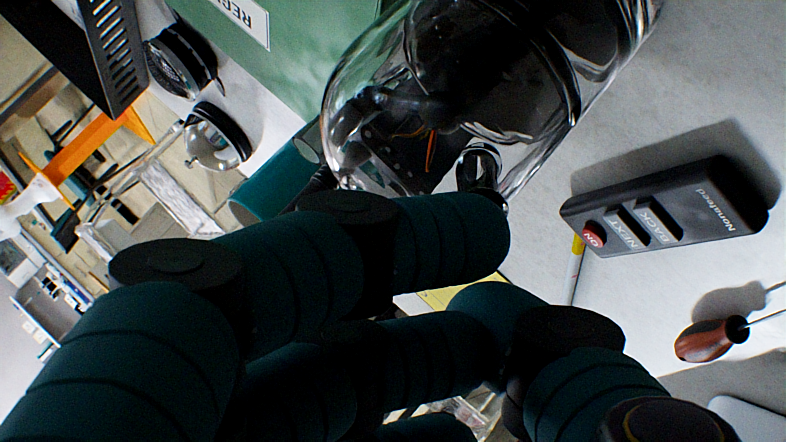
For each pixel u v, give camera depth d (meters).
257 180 0.716
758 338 0.496
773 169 0.374
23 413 0.115
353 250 0.196
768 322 0.474
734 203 0.389
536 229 0.596
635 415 0.181
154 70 0.790
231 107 0.850
